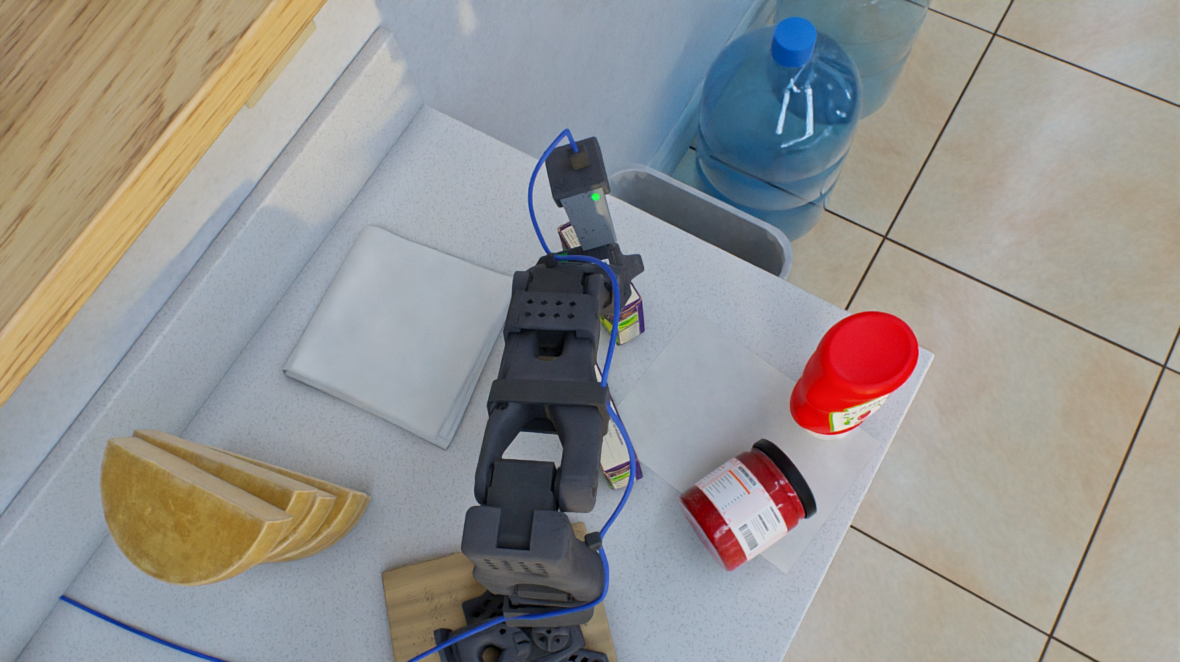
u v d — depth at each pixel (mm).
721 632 634
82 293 312
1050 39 1805
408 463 696
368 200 779
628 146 1478
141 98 317
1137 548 1466
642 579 651
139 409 658
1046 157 1718
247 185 671
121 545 569
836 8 1876
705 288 724
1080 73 1773
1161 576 1449
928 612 1461
